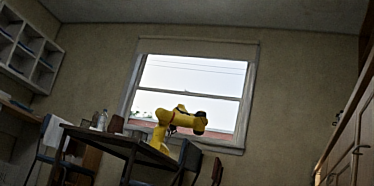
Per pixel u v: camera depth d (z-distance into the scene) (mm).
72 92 4055
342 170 1180
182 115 2704
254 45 3489
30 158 3838
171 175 3248
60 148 2346
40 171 3750
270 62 3394
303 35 3395
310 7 3016
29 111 3787
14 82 3916
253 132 3166
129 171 2109
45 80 4245
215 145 3218
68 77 4175
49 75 4255
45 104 4128
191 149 2239
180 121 2683
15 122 3945
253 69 3404
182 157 2106
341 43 3226
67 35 4494
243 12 3399
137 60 3921
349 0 2750
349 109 1144
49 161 2458
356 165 918
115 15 4093
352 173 948
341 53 3186
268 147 3064
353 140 1026
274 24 3461
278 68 3341
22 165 3837
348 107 1138
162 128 2712
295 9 3113
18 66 3940
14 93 3934
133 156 2142
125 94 3770
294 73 3266
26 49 3804
